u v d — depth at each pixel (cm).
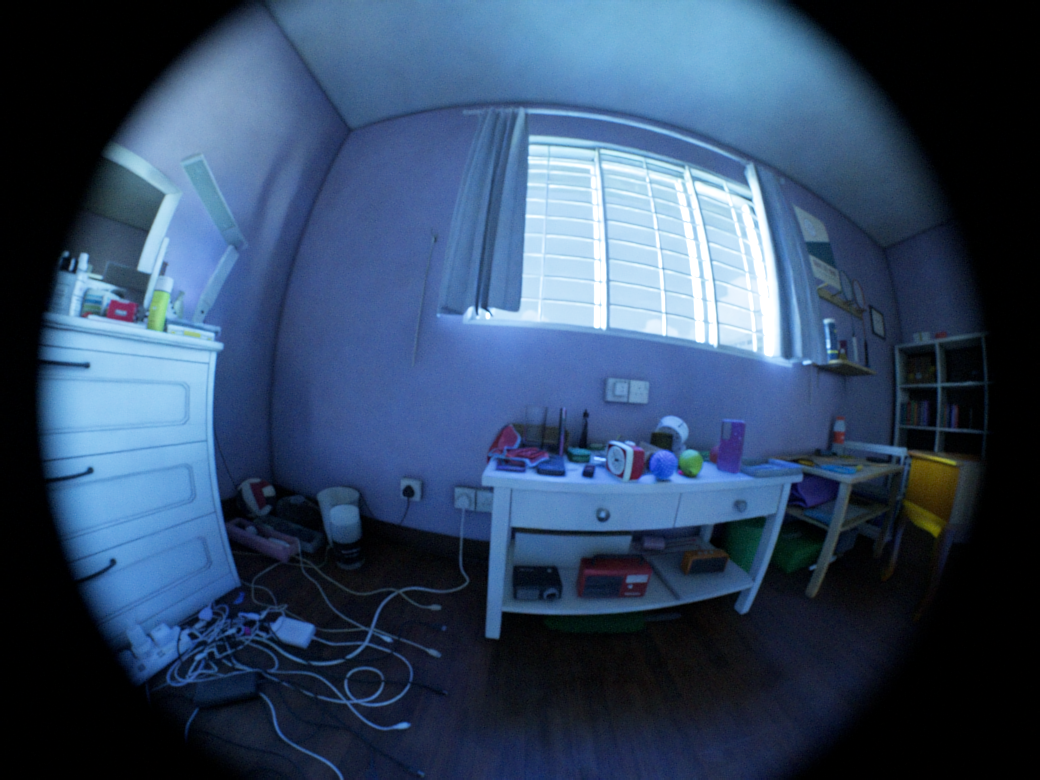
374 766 13.5
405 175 98.3
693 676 33.2
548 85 82.5
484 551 92.8
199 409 37.7
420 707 28.8
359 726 20.4
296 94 53.1
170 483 27.8
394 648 43.0
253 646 26.3
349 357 97.9
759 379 88.4
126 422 17.9
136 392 20.5
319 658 32.4
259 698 15.8
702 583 53.3
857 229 80.4
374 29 40.1
